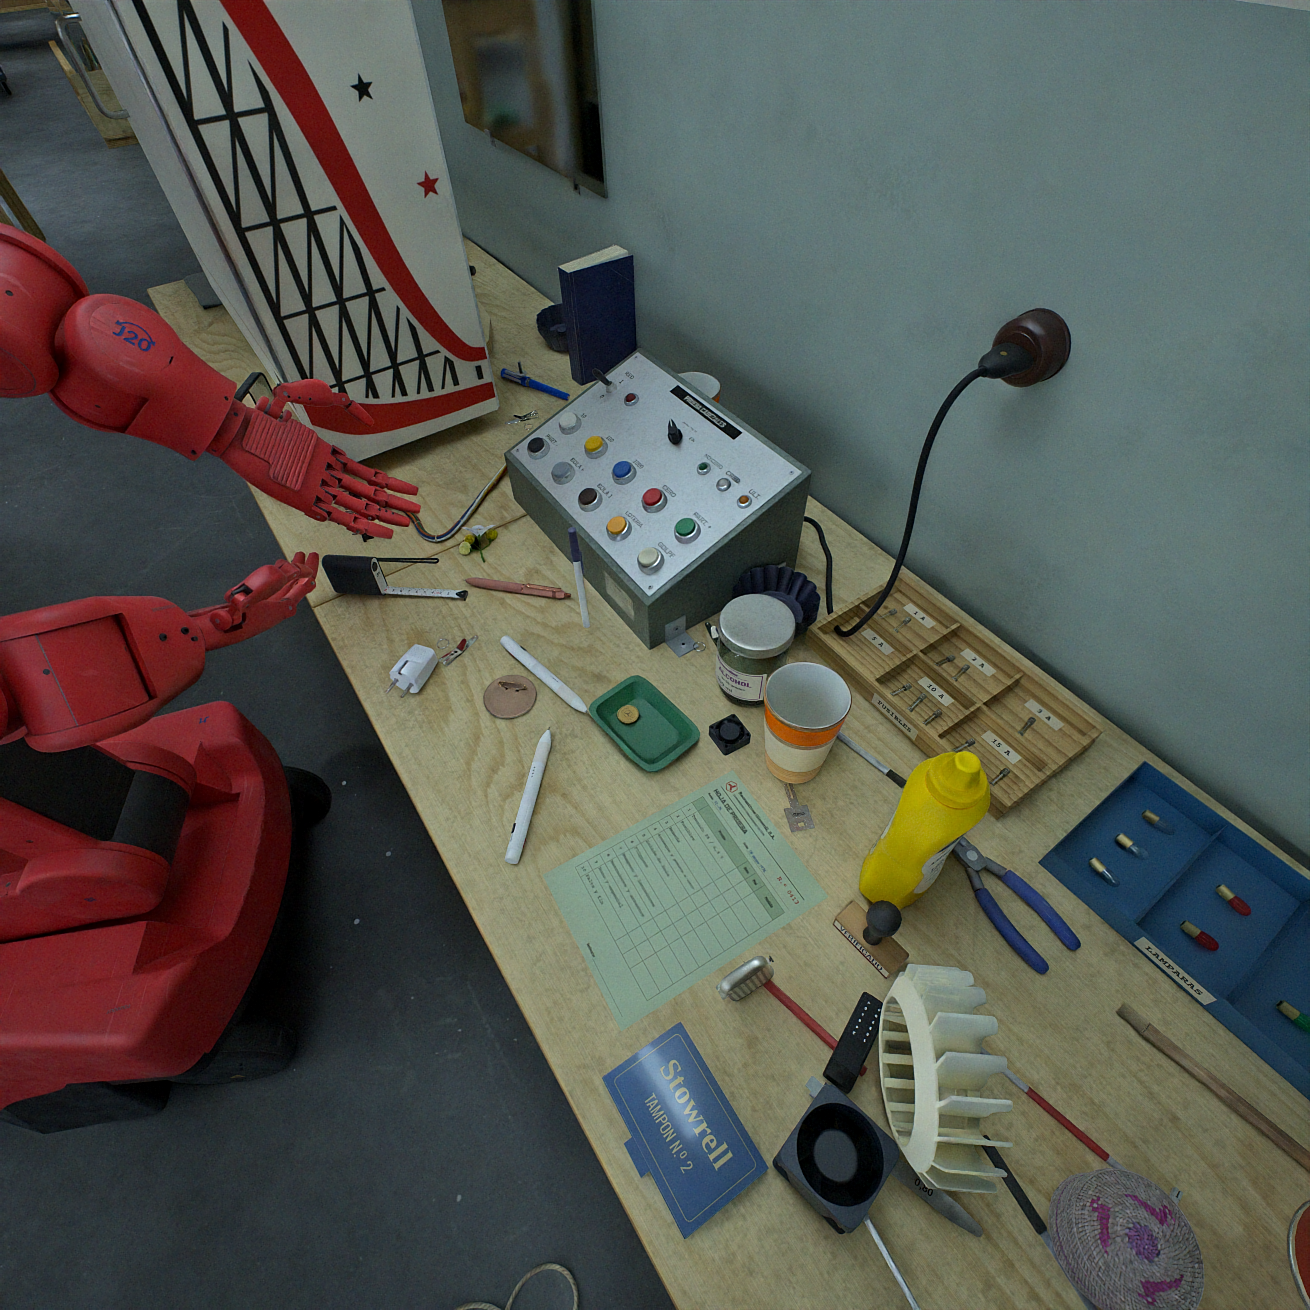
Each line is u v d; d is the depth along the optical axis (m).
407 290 0.881
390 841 1.440
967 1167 0.426
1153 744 0.716
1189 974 0.556
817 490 0.973
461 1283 1.012
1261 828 0.661
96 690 0.488
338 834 1.453
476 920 0.620
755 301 0.902
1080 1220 0.449
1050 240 0.578
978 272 0.641
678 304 1.041
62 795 0.861
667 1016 0.567
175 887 1.079
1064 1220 0.465
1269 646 0.582
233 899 1.042
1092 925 0.604
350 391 0.920
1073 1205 0.455
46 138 4.521
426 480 1.015
